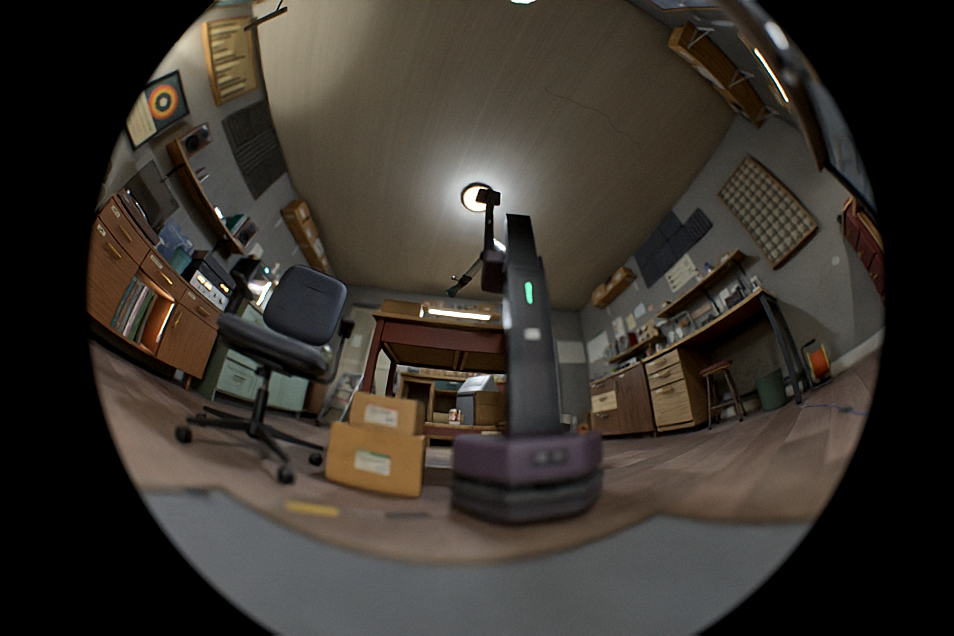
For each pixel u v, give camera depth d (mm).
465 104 1445
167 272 437
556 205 2320
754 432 456
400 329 1207
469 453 530
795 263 653
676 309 1968
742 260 1197
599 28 764
